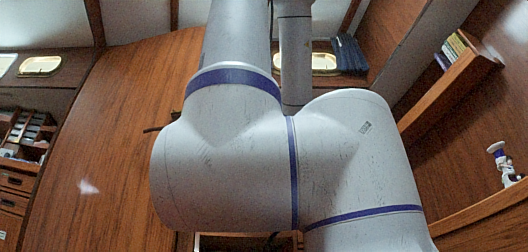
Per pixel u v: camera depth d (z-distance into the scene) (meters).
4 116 1.263
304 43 0.687
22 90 1.247
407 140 1.327
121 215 0.753
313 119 0.313
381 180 0.248
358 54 1.484
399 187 0.245
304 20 0.663
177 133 0.297
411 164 1.354
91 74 1.307
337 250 0.225
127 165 0.872
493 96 0.851
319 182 0.264
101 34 1.403
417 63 1.264
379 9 1.316
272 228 0.290
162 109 1.013
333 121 0.303
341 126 0.294
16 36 1.288
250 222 0.278
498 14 0.801
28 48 1.389
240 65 0.342
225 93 0.316
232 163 0.270
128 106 1.065
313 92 1.454
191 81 0.353
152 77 1.156
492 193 0.805
